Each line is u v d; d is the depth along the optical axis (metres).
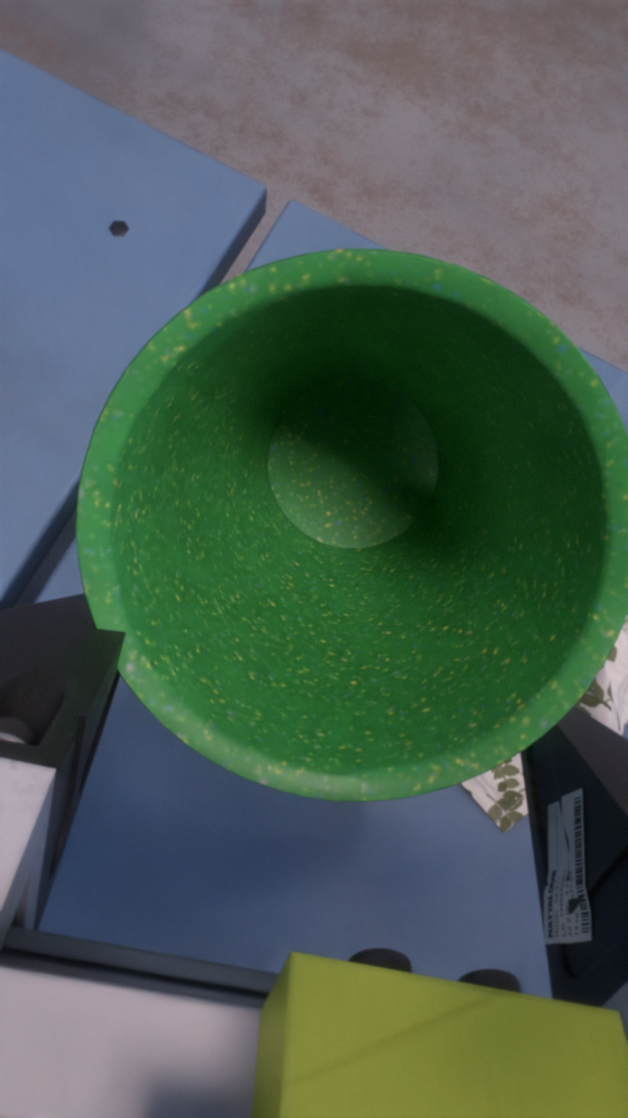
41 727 0.096
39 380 0.359
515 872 0.329
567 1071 0.060
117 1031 0.062
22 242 0.374
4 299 0.367
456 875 0.326
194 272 0.379
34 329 0.365
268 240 0.387
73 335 0.366
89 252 0.376
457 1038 0.059
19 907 0.087
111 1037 0.062
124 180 0.387
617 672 0.349
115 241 0.379
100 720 0.126
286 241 0.388
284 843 0.323
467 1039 0.059
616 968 0.104
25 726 0.089
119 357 0.365
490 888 0.326
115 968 0.082
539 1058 0.060
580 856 0.119
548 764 0.138
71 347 0.364
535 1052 0.060
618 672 0.349
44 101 0.393
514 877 0.328
